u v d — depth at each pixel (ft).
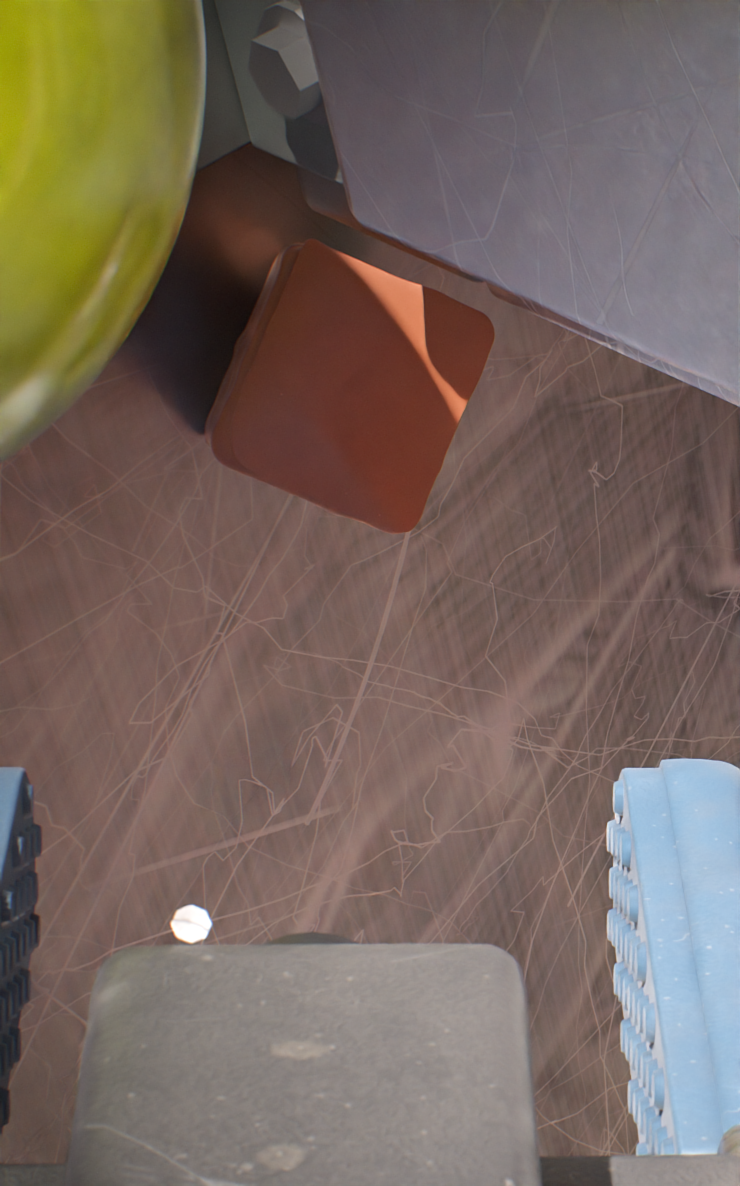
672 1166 0.662
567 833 1.420
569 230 0.933
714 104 0.848
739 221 0.868
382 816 1.331
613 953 1.475
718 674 1.454
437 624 1.311
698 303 0.904
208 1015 0.598
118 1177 0.552
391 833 1.339
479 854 1.383
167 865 1.254
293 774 1.285
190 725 1.235
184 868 1.261
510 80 0.914
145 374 1.156
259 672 1.251
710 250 0.885
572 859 1.429
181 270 1.150
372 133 0.986
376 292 1.099
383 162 0.990
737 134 0.848
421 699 1.321
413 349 1.104
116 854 1.233
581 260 0.937
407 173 0.983
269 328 1.093
